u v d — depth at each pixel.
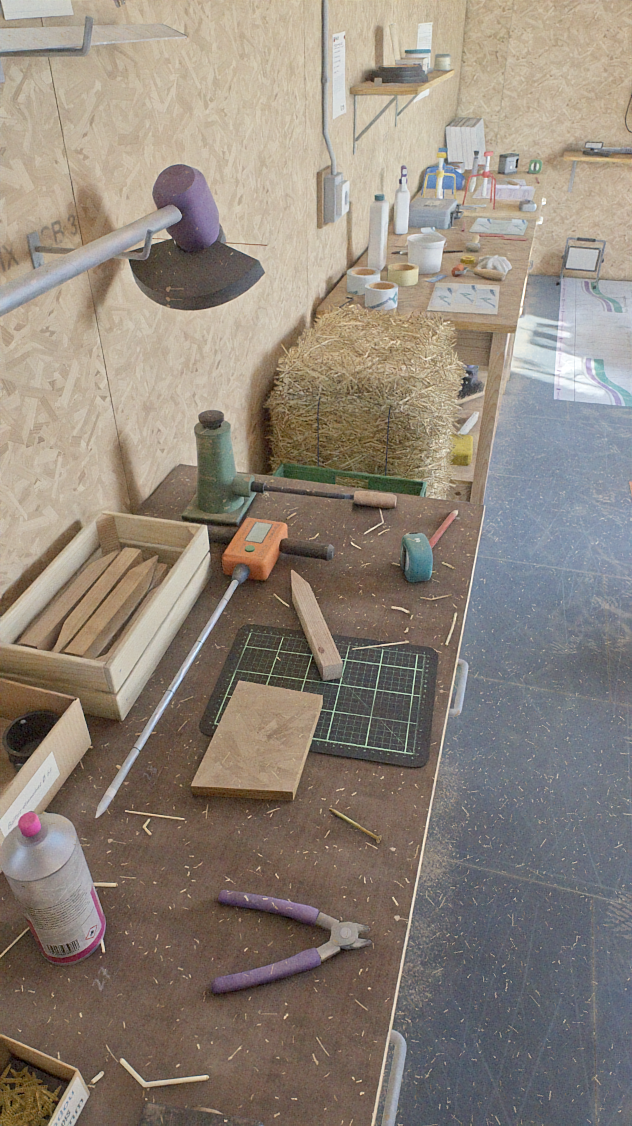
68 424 1.147
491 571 2.546
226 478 1.340
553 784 1.844
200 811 0.870
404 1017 1.421
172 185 1.077
